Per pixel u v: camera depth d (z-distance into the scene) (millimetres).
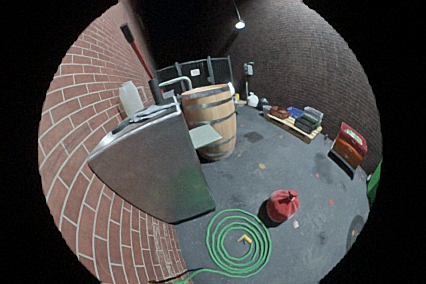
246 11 941
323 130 1287
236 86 3853
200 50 5028
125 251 178
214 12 1712
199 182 502
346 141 539
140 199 425
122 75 632
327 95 894
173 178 423
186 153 376
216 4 1205
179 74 3042
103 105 383
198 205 654
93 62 176
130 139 264
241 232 674
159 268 254
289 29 645
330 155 891
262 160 1275
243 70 2958
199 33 3807
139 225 394
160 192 445
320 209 511
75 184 121
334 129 989
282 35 930
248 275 317
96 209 181
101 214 194
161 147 324
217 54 3756
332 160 838
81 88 157
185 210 640
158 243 434
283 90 1967
